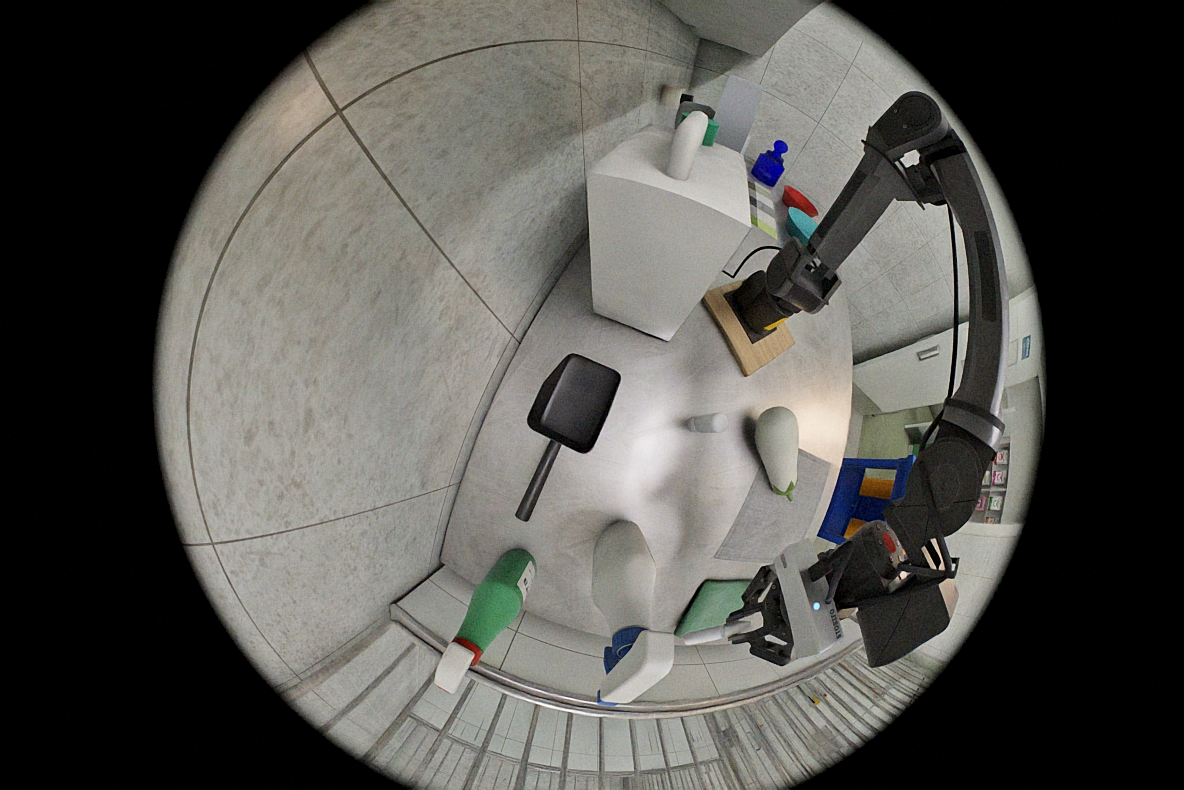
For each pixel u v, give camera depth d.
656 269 0.198
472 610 0.140
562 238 0.312
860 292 0.633
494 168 0.123
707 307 0.354
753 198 0.441
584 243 0.383
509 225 0.192
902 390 0.655
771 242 0.403
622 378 0.336
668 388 0.334
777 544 0.277
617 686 0.056
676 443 0.319
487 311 0.237
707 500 0.302
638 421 0.325
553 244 0.298
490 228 0.170
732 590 0.255
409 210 0.084
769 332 0.333
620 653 0.089
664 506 0.302
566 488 0.308
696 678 0.150
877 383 0.843
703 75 0.213
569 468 0.313
